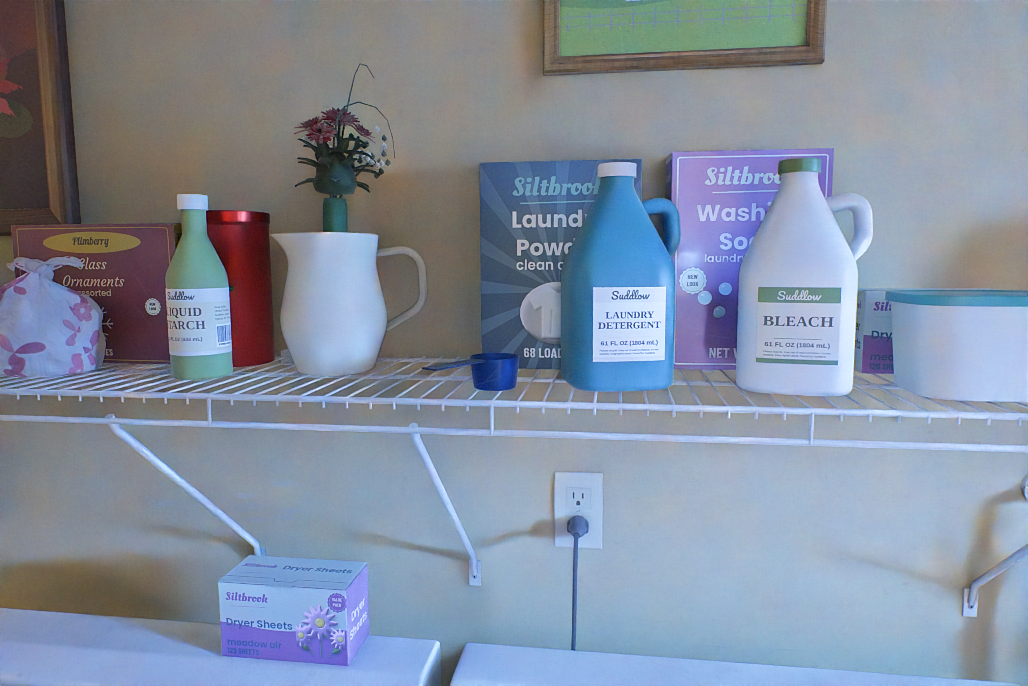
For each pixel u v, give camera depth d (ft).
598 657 2.863
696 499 3.202
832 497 3.114
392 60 3.170
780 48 2.879
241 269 2.914
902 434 3.041
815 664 3.211
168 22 3.299
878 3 2.862
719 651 3.269
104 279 3.037
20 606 3.793
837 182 2.962
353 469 3.425
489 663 2.824
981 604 3.076
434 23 3.124
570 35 3.013
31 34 3.365
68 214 3.413
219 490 3.542
